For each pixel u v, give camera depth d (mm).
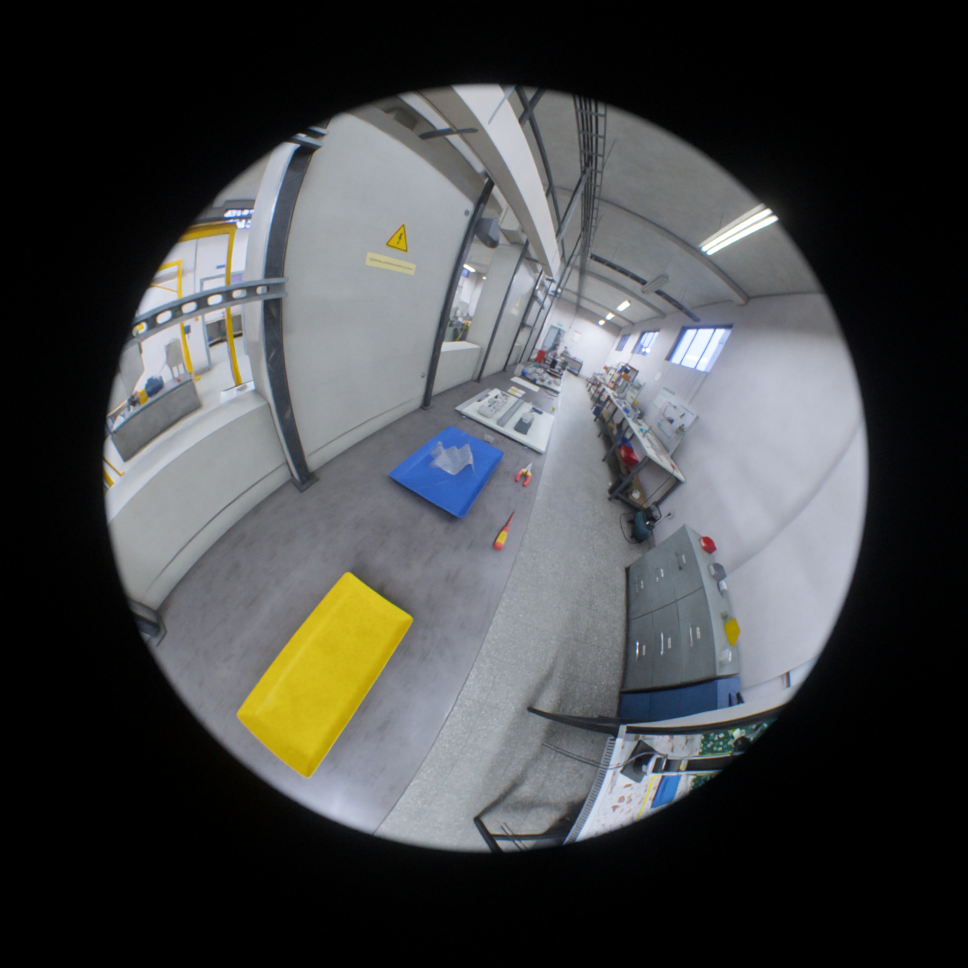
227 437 270
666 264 1706
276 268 165
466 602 483
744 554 811
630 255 2124
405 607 425
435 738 206
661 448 2531
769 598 391
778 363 632
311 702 169
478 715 670
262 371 305
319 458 602
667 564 1233
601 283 4051
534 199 475
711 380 1801
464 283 8927
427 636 390
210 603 167
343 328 439
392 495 654
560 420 4086
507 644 1049
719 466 1438
